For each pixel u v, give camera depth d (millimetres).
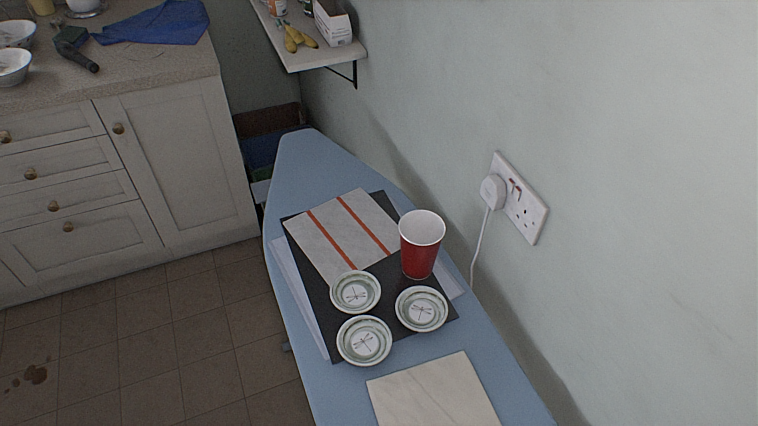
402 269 954
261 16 1411
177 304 1919
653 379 615
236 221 1967
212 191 1823
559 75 623
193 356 1769
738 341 486
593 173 614
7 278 1729
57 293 1949
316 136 1253
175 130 1589
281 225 1042
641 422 659
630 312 621
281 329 1847
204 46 1507
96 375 1716
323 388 797
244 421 1612
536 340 865
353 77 1446
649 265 569
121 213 1724
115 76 1385
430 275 951
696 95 456
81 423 1603
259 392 1680
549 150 684
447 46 874
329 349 841
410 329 869
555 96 641
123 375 1717
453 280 947
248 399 1663
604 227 622
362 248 995
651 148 521
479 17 755
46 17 1632
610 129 567
